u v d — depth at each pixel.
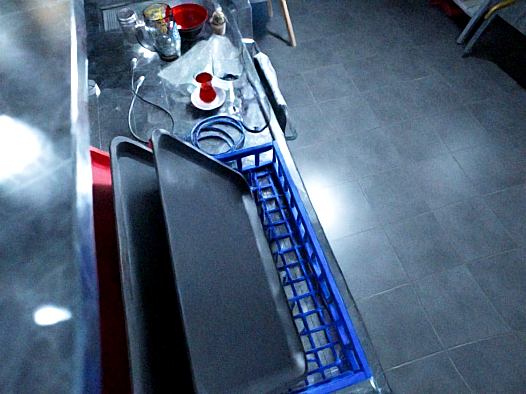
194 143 0.861
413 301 1.481
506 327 1.427
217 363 0.426
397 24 2.470
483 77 2.172
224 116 0.903
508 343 1.399
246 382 0.455
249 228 0.707
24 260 0.217
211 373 0.408
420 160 1.857
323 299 0.663
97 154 0.575
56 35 0.335
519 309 1.462
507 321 1.438
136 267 0.468
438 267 1.554
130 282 0.445
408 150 1.893
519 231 1.636
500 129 1.955
